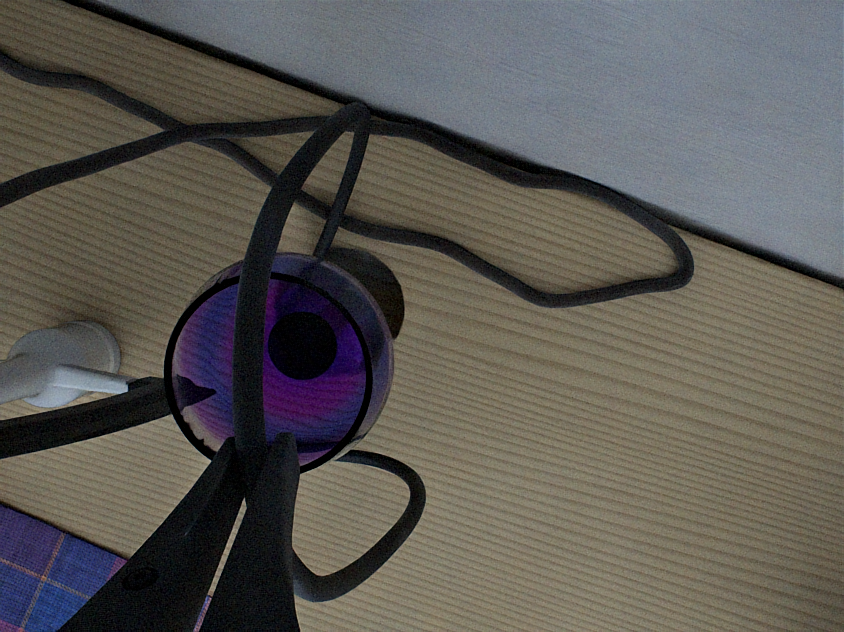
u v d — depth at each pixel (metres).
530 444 0.314
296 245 0.306
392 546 0.201
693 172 0.224
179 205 0.304
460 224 0.305
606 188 0.299
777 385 0.313
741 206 0.248
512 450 0.314
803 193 0.203
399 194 0.304
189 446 0.313
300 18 0.211
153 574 0.095
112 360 0.299
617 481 0.316
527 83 0.193
